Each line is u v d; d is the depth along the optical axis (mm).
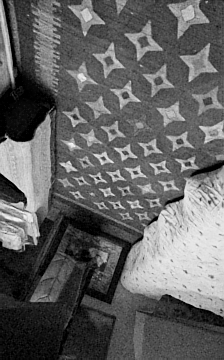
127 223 2296
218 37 904
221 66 974
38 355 56
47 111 1310
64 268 1833
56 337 70
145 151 1474
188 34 925
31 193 1590
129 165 1623
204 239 1278
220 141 1249
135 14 930
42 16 1049
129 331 2344
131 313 2425
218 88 1044
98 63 1129
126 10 929
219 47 927
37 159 1429
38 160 1451
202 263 1500
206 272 1532
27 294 2326
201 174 1400
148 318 71
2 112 1222
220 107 1107
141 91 1170
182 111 1184
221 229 1145
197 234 1298
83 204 2282
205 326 50
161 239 1693
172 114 1214
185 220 1439
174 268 1632
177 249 1486
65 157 1786
